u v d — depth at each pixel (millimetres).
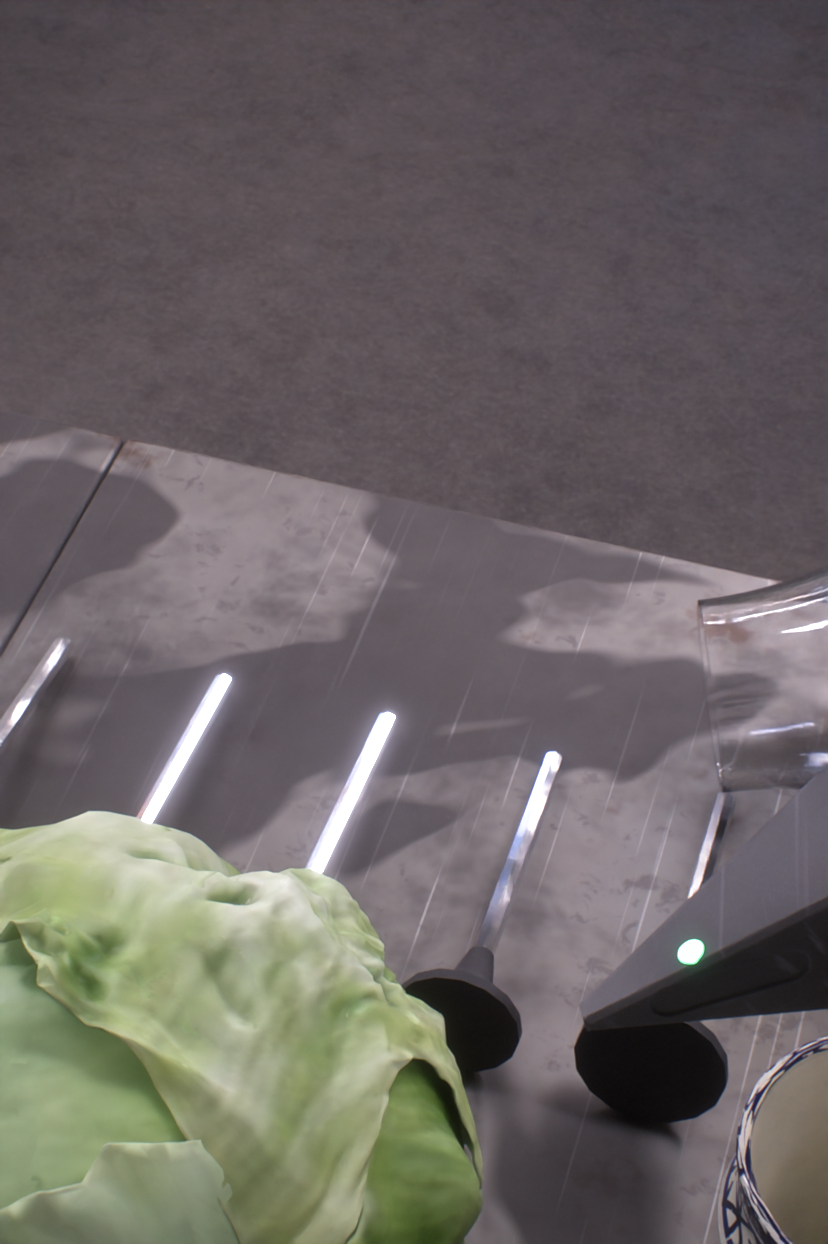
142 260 2430
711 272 2450
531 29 2754
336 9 2768
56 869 542
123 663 824
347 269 2432
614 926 754
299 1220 516
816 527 2192
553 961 744
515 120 2626
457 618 845
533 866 769
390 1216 534
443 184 2539
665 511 2200
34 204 2489
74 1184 501
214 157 2558
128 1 2764
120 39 2709
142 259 2432
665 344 2367
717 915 399
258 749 800
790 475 2240
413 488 2209
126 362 2319
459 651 834
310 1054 534
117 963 527
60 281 2402
